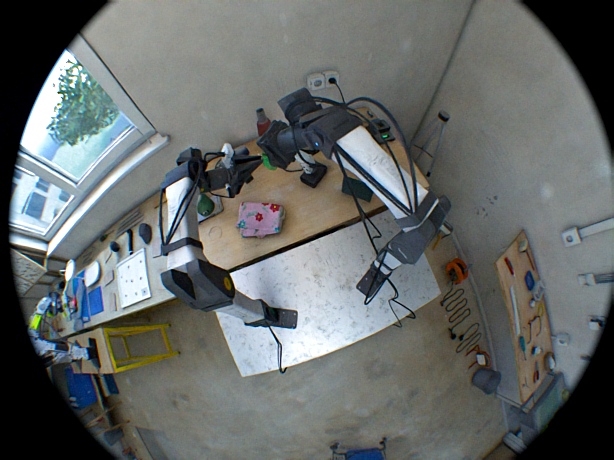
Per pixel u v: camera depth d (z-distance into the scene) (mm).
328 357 1289
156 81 405
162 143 633
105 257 765
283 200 819
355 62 698
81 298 648
